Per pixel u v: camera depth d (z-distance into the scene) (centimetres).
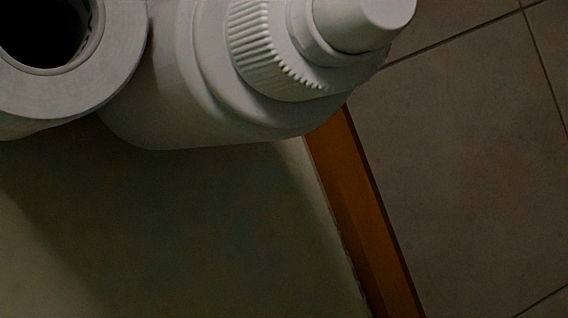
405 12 16.1
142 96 22.7
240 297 28.6
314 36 16.9
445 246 135.1
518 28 144.7
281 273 29.2
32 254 26.3
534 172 142.8
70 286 26.6
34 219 26.4
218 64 19.2
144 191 27.8
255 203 29.1
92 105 20.0
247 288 28.7
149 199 27.8
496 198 139.5
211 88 19.2
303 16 17.0
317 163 30.4
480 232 137.7
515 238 140.1
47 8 23.9
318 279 29.7
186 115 20.9
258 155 29.4
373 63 18.2
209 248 28.4
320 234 29.9
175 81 20.1
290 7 17.4
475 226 137.5
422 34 137.6
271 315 28.9
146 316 27.3
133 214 27.6
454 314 134.4
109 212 27.3
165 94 21.1
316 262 29.7
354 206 30.4
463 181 137.5
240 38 18.4
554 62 146.7
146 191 27.8
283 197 29.5
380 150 132.7
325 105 20.0
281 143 29.7
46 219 26.5
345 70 18.0
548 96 145.5
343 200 30.3
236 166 29.0
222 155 28.9
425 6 138.4
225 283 28.4
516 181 141.3
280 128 20.2
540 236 142.0
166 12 20.5
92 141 27.3
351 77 18.0
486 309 136.6
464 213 137.0
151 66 21.3
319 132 30.2
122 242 27.3
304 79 17.6
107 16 20.3
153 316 27.4
